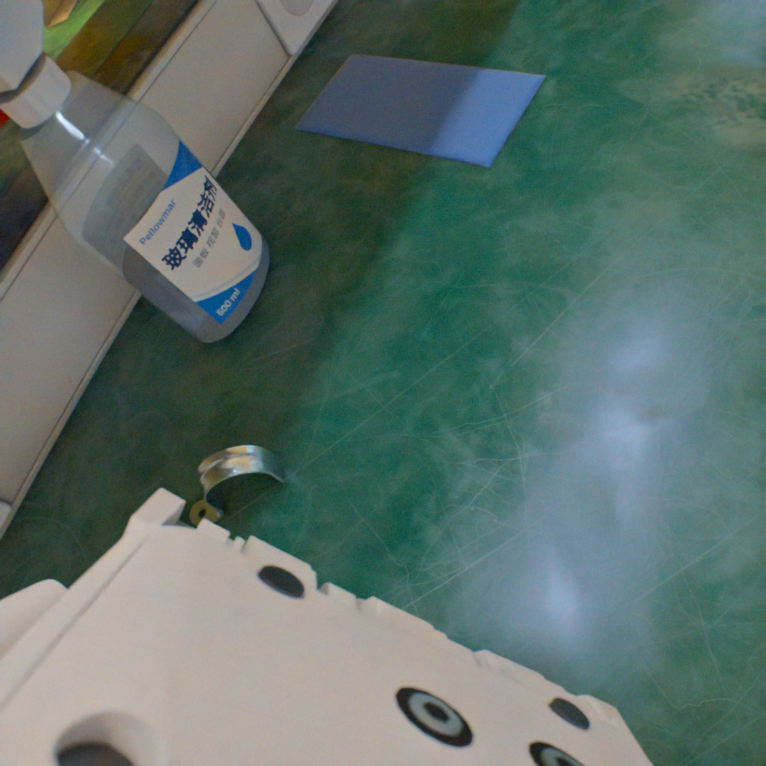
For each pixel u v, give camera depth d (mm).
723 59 367
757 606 242
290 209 447
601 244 343
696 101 361
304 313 399
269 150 487
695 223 327
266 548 79
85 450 420
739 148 336
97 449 416
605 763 62
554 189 370
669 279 319
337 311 390
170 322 442
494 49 445
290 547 332
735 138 339
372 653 61
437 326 359
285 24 501
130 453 403
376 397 353
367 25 517
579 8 433
